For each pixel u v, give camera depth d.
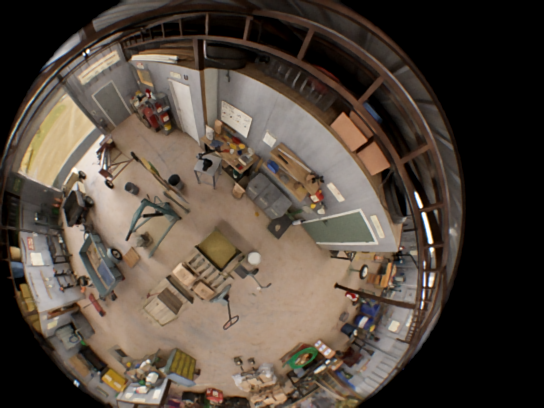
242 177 3.359
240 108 1.972
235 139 2.791
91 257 2.337
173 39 0.734
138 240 2.675
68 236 2.619
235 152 2.727
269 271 3.152
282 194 2.916
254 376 1.983
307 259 3.284
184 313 2.732
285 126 1.657
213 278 3.016
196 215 3.292
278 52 0.546
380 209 1.119
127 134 3.649
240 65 1.268
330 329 2.768
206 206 3.357
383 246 1.285
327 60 0.940
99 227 2.927
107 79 1.692
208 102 2.043
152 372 1.246
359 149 1.134
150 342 2.312
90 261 2.304
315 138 1.423
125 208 3.146
